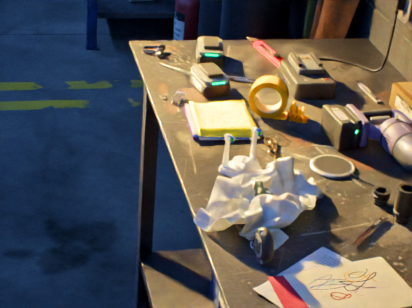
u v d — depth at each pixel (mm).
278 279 1679
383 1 2670
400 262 1759
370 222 1876
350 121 2110
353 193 1972
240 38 3282
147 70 2456
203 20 3661
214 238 1783
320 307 1614
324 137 2191
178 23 4612
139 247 2875
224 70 2494
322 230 1836
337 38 2817
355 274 1708
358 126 2111
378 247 1798
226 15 3293
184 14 4572
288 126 2228
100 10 4813
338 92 2423
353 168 2053
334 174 2023
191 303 2730
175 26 4639
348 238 1818
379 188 1941
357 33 2871
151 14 4844
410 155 2027
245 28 3259
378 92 2442
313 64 2416
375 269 1728
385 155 2134
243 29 3263
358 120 2123
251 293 1639
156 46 2569
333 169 2042
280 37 3314
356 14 2873
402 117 2189
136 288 2971
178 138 2132
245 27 3257
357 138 2128
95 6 4751
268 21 3247
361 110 2337
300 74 2388
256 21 3240
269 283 1667
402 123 2109
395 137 2075
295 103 2263
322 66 2451
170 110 2256
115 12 4804
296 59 2409
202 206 1881
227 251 1748
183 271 2866
